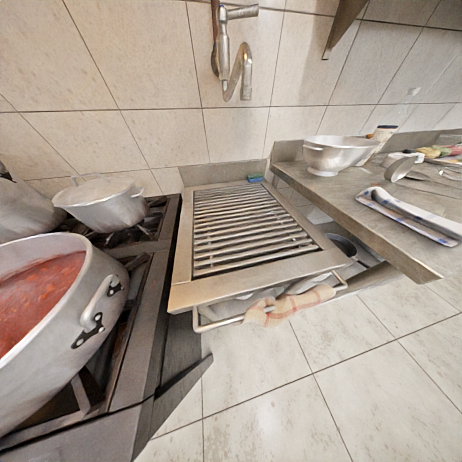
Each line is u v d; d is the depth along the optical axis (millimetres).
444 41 473
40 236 239
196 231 399
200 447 532
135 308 265
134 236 482
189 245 356
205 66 387
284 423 569
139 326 242
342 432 550
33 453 153
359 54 446
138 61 353
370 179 477
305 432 552
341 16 368
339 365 694
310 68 443
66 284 235
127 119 430
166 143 504
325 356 721
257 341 773
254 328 820
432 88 585
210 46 362
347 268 874
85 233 437
